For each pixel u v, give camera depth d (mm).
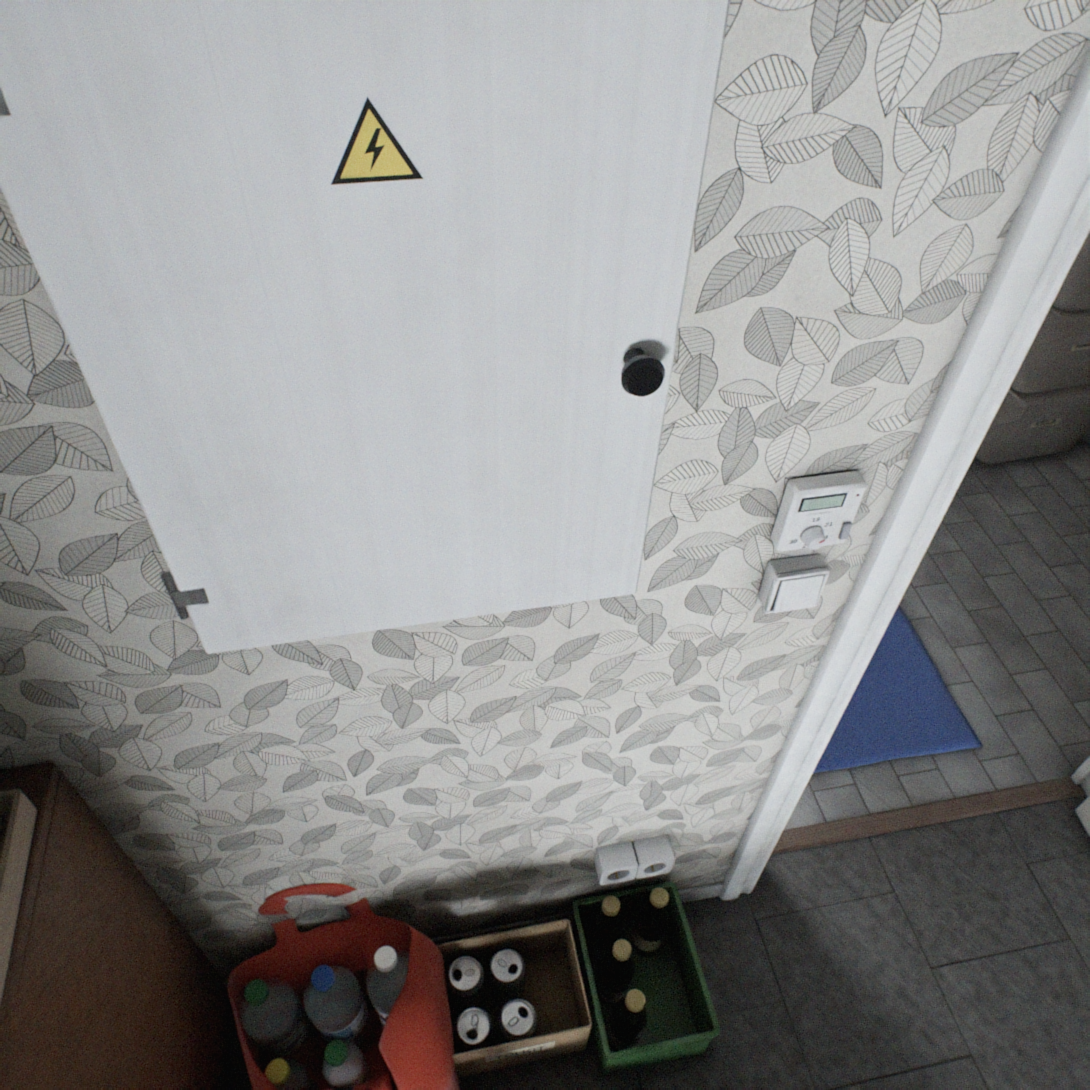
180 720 988
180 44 400
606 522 693
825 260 708
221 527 618
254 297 496
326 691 1003
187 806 1125
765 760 1360
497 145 461
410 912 1523
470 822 1316
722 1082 1532
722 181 641
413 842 1327
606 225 507
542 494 656
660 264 533
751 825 1516
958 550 2426
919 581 2344
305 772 1121
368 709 1046
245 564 649
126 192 442
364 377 550
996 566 2387
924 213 694
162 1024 1234
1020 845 1843
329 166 452
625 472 657
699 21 436
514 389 580
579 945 1609
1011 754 1991
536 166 473
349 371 545
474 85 437
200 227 462
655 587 982
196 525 612
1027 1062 1564
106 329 493
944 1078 1545
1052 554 2423
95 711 947
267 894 1359
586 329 556
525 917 1649
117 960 1104
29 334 622
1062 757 1988
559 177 480
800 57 586
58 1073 910
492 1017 1591
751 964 1669
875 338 779
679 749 1277
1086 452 2729
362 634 940
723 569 982
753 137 621
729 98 597
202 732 1013
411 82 430
